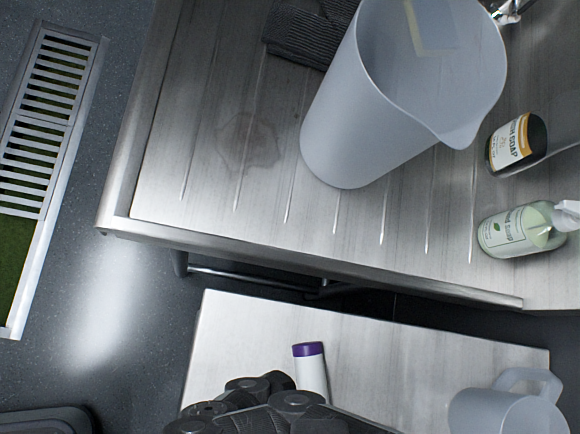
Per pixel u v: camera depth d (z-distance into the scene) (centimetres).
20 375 125.2
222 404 18.8
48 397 125.7
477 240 67.1
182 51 62.7
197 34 63.8
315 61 66.4
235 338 53.8
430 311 97.3
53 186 137.6
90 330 131.8
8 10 146.8
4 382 124.0
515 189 70.7
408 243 64.3
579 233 57.2
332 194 63.2
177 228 55.1
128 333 134.0
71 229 136.7
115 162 55.3
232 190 60.0
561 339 62.3
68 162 140.4
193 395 51.3
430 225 65.6
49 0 150.8
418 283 60.9
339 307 151.0
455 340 60.3
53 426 102.2
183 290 140.4
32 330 128.3
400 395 56.9
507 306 63.5
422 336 59.4
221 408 18.6
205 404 19.0
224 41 64.5
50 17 149.6
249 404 20.4
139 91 57.7
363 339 57.4
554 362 62.7
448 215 66.9
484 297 62.8
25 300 129.2
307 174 63.0
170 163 58.8
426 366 58.6
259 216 60.0
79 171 140.9
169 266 141.0
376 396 56.2
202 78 62.5
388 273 60.2
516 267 67.1
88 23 152.2
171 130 59.8
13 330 126.7
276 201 61.1
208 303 53.9
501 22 77.1
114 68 150.9
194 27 63.9
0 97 140.3
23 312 128.5
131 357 132.8
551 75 68.3
